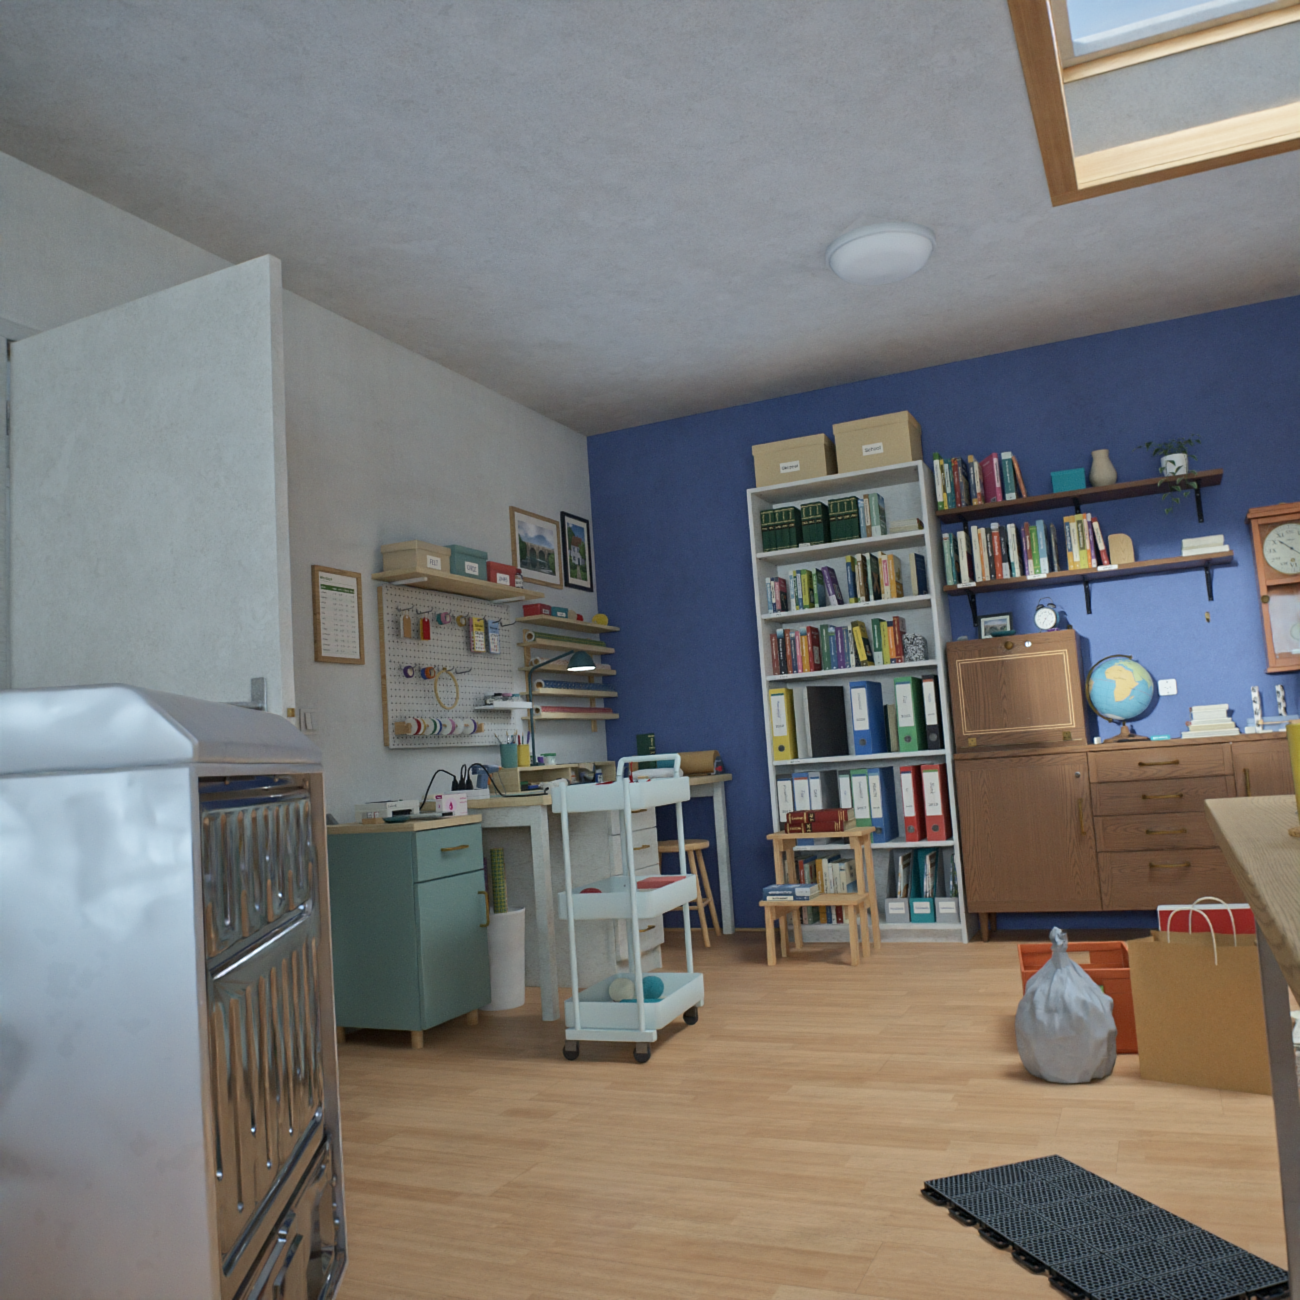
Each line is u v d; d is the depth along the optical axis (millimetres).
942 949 4462
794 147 3144
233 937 1312
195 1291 1119
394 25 2497
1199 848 4183
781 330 4539
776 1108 2627
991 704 4593
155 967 1150
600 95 2830
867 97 2915
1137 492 4604
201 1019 1151
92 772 1166
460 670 4491
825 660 5000
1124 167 3397
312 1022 1719
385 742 4053
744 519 5441
